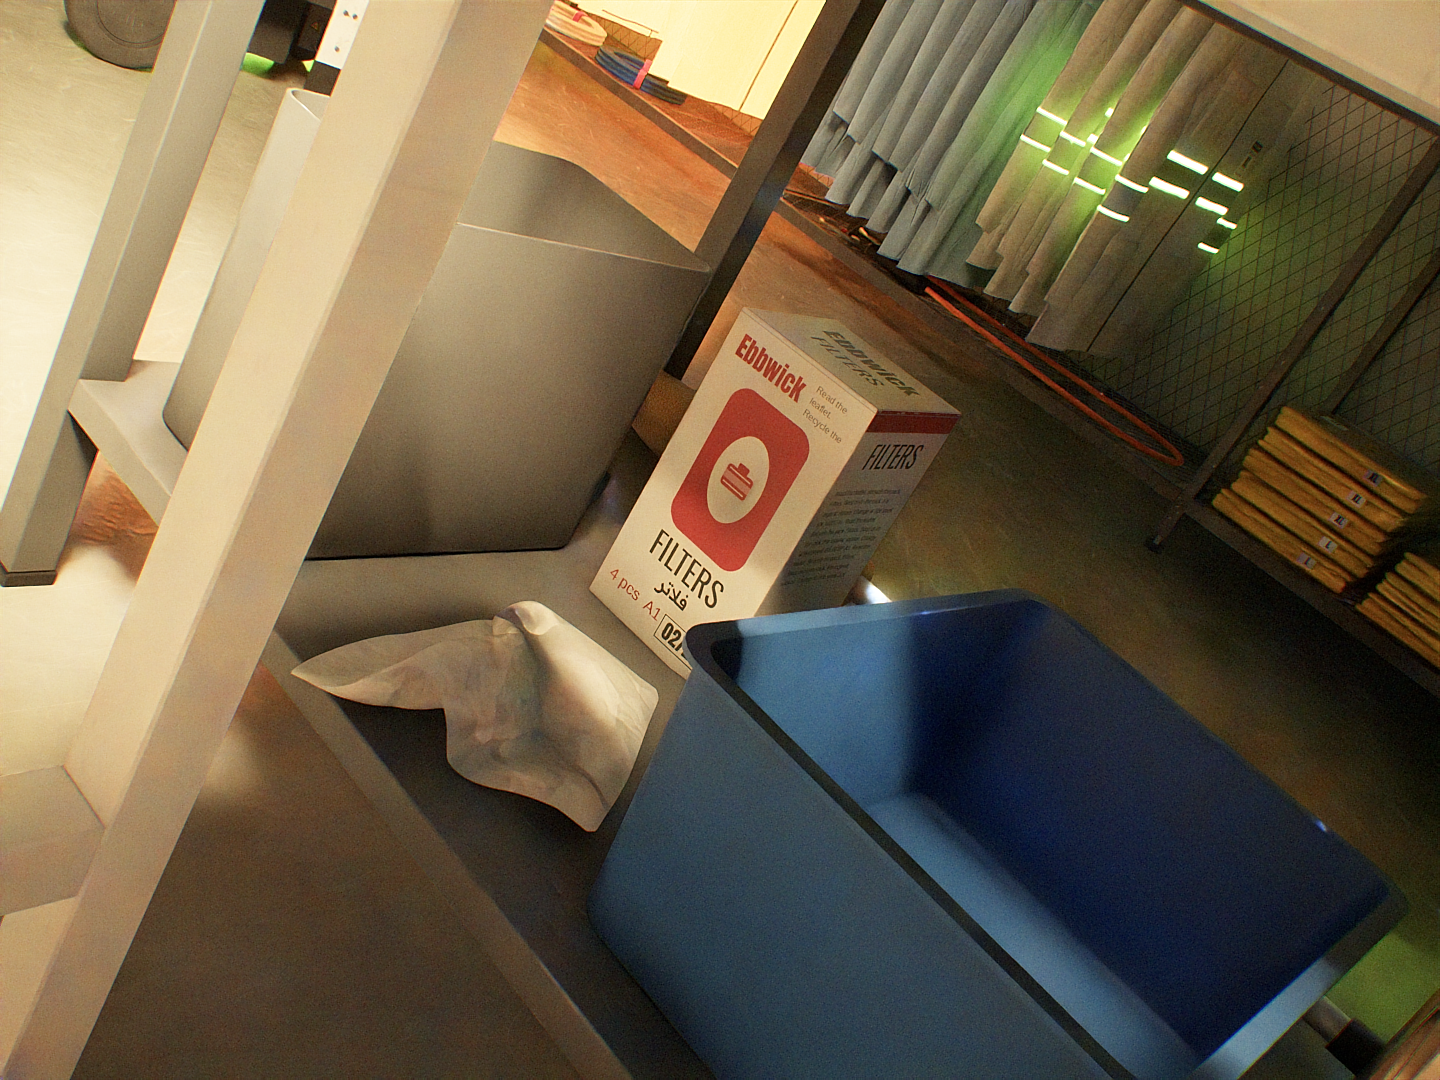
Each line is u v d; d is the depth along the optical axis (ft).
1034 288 8.733
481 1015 2.961
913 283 9.671
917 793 3.333
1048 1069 1.888
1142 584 7.889
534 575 3.398
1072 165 8.531
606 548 3.704
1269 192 9.625
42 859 1.866
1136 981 3.047
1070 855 3.142
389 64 1.545
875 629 2.686
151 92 2.958
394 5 1.538
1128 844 3.069
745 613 3.199
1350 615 7.904
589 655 2.974
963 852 3.239
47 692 3.146
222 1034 2.623
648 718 3.016
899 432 3.125
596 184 3.537
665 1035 2.313
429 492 3.093
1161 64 8.053
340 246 1.603
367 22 1.563
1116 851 3.083
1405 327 9.041
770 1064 2.194
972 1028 1.958
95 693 1.926
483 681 2.608
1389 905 2.687
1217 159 8.728
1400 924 5.641
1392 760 7.375
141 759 1.878
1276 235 9.601
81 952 2.050
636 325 3.212
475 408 3.024
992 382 10.389
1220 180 8.938
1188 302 9.876
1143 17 8.067
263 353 1.690
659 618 3.342
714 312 4.562
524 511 3.363
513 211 3.533
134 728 1.874
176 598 1.809
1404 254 9.123
